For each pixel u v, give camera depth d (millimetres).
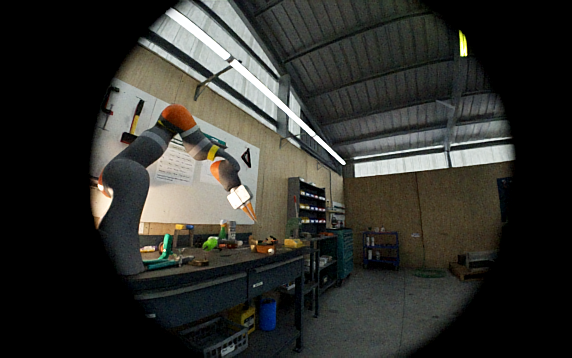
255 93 2810
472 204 3881
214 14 2063
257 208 2199
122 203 584
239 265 1015
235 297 957
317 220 3173
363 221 5039
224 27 2201
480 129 3956
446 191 4226
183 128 898
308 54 3104
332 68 3357
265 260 1209
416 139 4695
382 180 5038
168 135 888
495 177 3719
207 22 2036
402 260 4361
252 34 2664
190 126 918
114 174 586
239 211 1905
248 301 1788
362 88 3641
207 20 2039
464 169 4118
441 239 4054
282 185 2709
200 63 1947
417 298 2410
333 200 4604
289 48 3121
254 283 1097
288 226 2280
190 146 946
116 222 565
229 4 2379
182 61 1682
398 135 4568
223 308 880
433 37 2516
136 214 635
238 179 1067
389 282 3233
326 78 3564
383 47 2855
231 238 1688
